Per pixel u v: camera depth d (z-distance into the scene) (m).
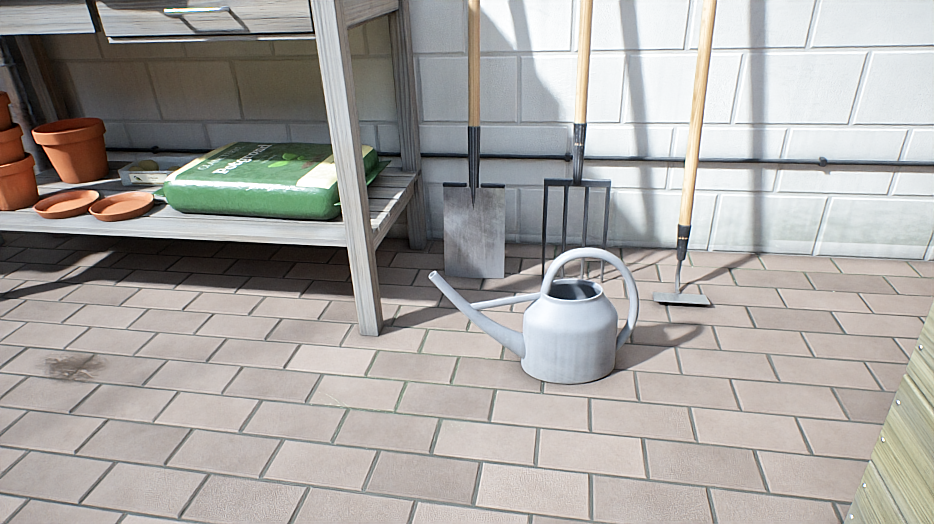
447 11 1.629
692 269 1.725
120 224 1.517
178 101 1.913
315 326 1.544
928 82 1.497
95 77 1.928
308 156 1.612
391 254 1.892
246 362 1.417
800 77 1.545
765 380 1.284
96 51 1.883
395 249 1.923
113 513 1.043
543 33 1.610
